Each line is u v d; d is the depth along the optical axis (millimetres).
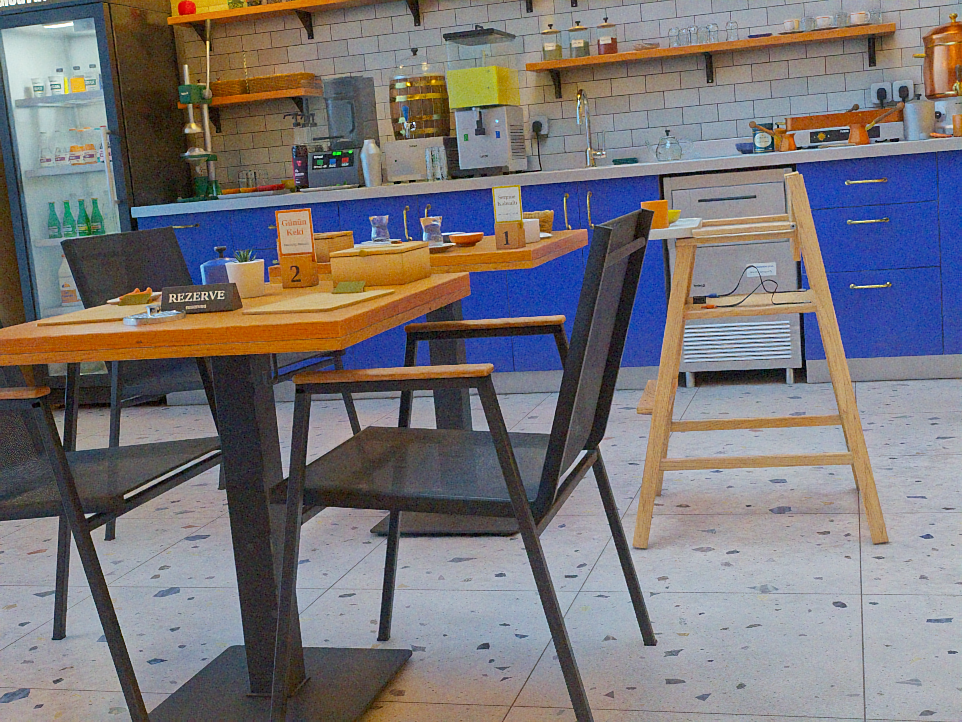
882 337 4839
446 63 5749
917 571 2777
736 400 4793
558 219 5104
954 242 4713
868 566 2836
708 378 5296
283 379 3568
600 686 2322
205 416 5440
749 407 4646
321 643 2659
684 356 5079
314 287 2470
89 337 1990
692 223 3345
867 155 4708
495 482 2136
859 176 4766
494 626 2670
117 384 3497
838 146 4771
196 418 5411
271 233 5453
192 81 6101
